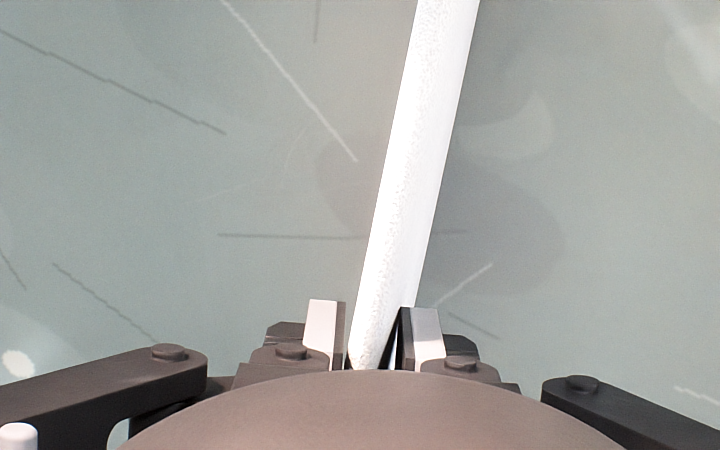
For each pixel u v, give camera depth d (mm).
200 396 198
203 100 296
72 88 301
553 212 290
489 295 297
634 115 282
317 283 303
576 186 288
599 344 296
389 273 214
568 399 193
